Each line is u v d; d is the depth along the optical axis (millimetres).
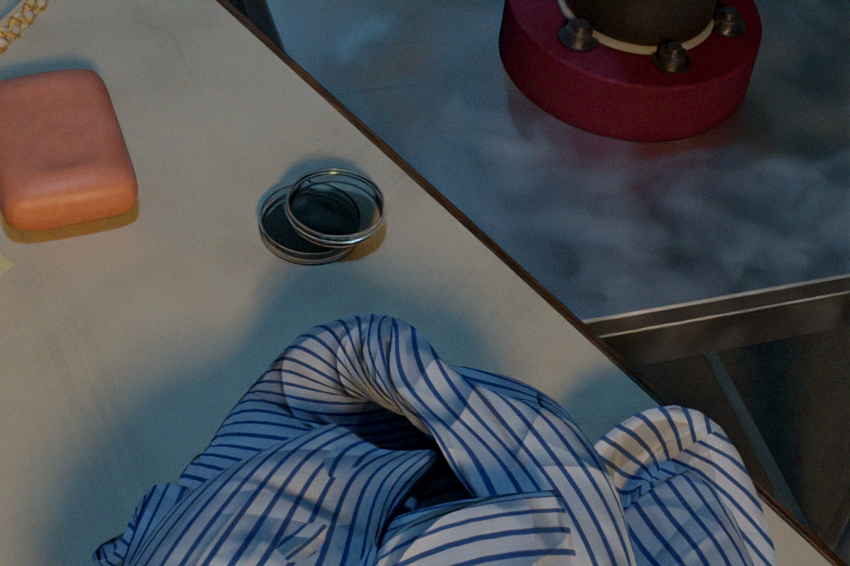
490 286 747
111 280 726
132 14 855
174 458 664
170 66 829
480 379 602
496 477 530
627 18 1029
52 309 711
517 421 554
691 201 1021
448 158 1025
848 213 1029
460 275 750
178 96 814
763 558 647
